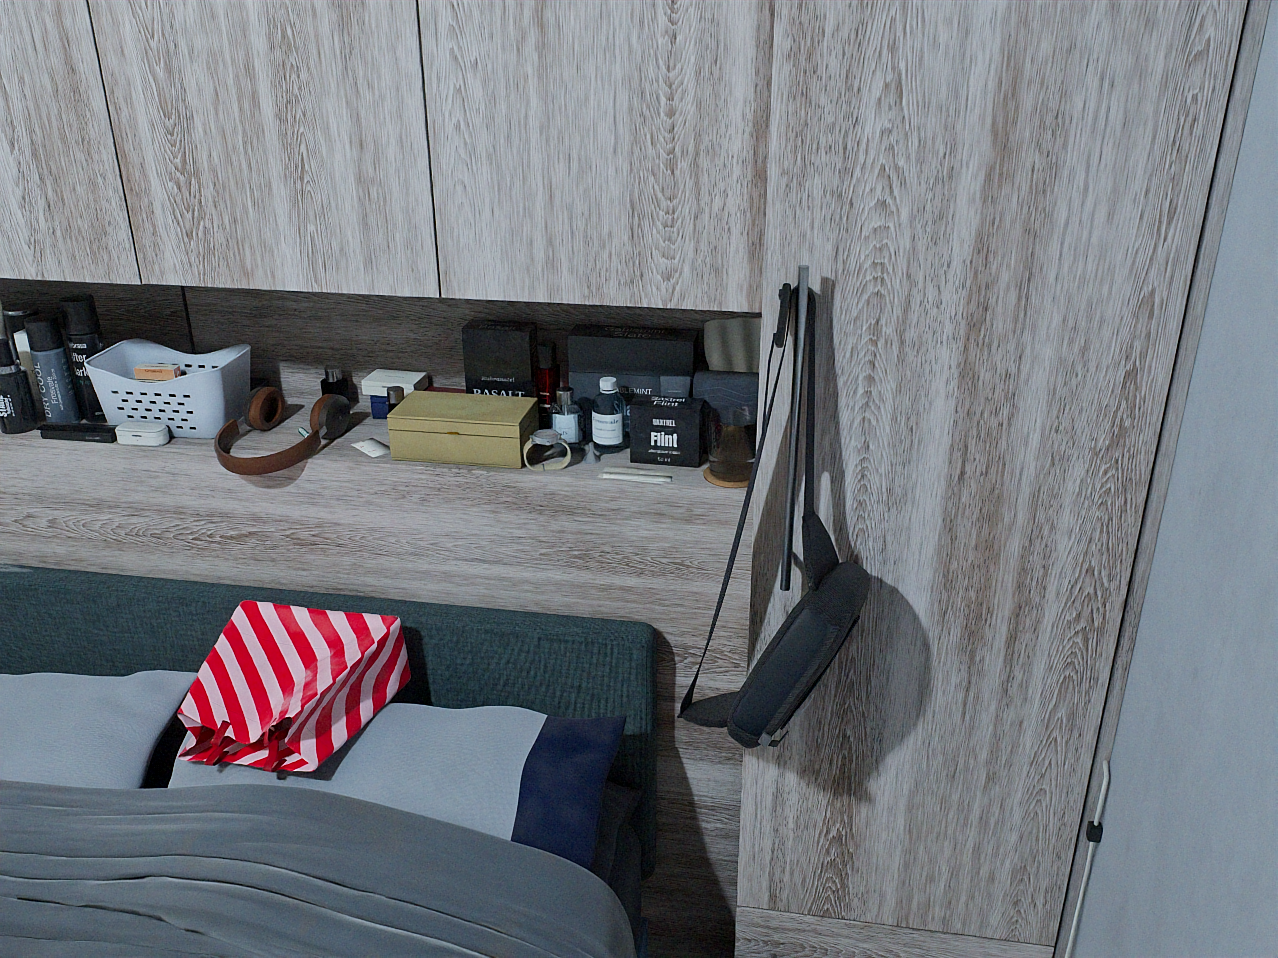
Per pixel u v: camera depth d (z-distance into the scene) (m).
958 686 1.387
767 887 1.573
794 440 1.250
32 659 1.873
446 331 1.830
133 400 1.745
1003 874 1.494
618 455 1.708
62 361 1.780
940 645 1.368
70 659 1.859
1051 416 1.227
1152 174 1.110
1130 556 1.279
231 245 1.451
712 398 1.673
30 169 1.455
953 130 1.125
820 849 1.529
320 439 1.718
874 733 1.437
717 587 1.667
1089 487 1.253
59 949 1.392
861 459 1.286
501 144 1.337
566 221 1.362
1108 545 1.278
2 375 1.750
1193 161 1.099
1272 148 1.011
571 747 1.582
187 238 1.457
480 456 1.663
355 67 1.329
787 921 1.593
